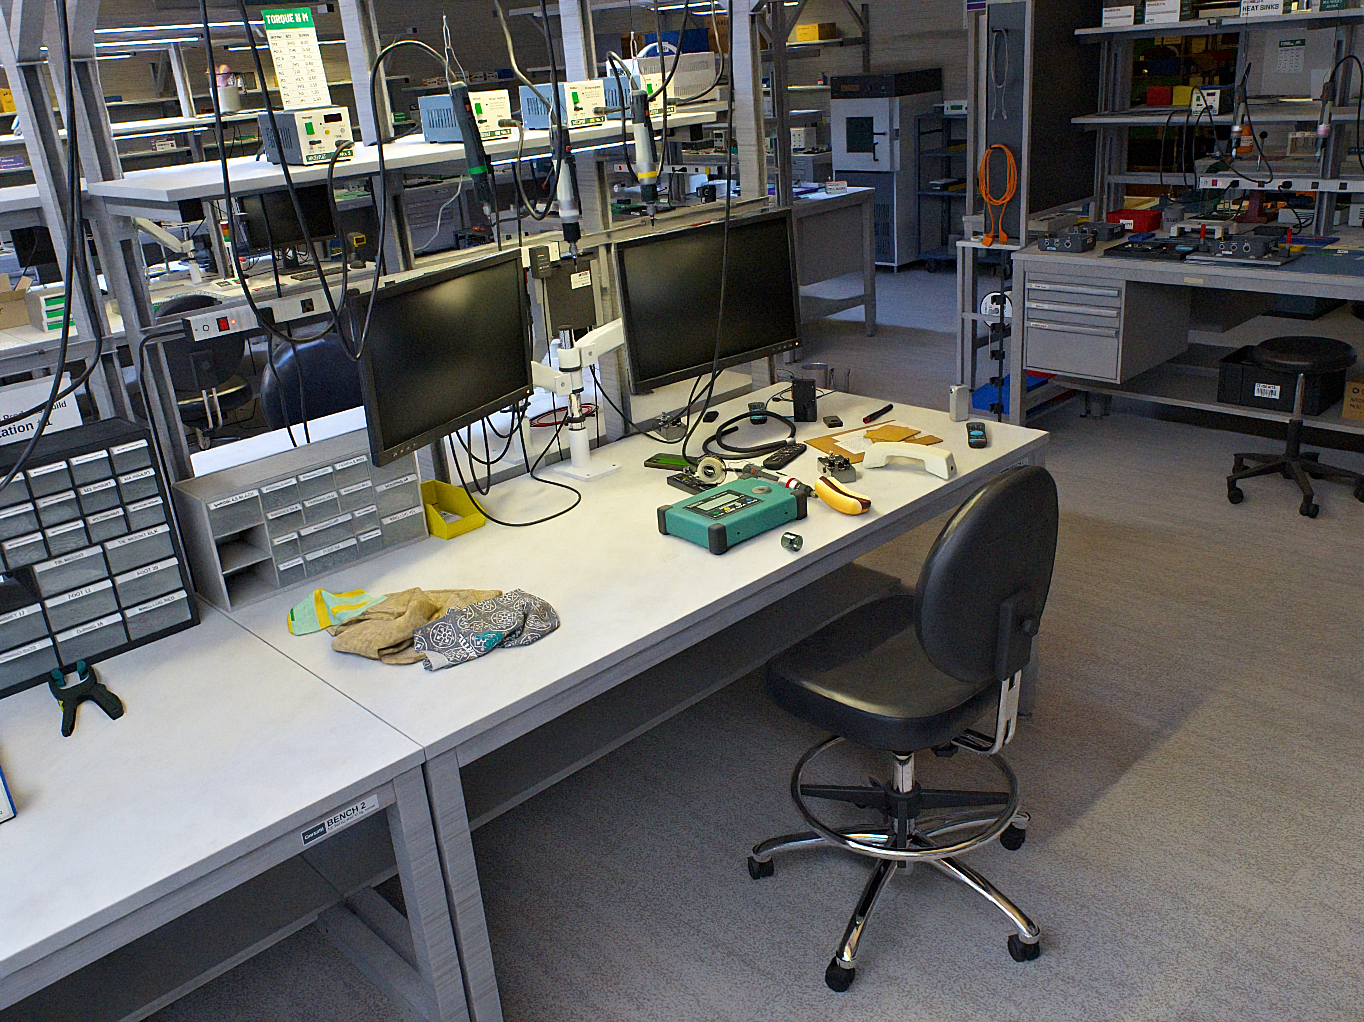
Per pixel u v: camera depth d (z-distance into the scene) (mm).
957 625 2087
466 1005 2019
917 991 2371
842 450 2940
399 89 9730
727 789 3058
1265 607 3731
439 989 1969
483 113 2318
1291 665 3399
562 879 2778
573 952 2551
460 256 2795
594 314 3042
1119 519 4457
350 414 3620
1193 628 3644
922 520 2663
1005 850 2749
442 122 2432
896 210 8855
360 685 2027
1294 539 4174
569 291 2970
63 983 2176
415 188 9207
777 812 2951
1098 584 3971
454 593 2275
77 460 2076
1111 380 4666
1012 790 2475
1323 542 4133
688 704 2945
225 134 8851
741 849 2828
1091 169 5152
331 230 6333
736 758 3186
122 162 8404
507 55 10355
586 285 3003
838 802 2969
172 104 8296
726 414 3312
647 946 2550
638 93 2297
